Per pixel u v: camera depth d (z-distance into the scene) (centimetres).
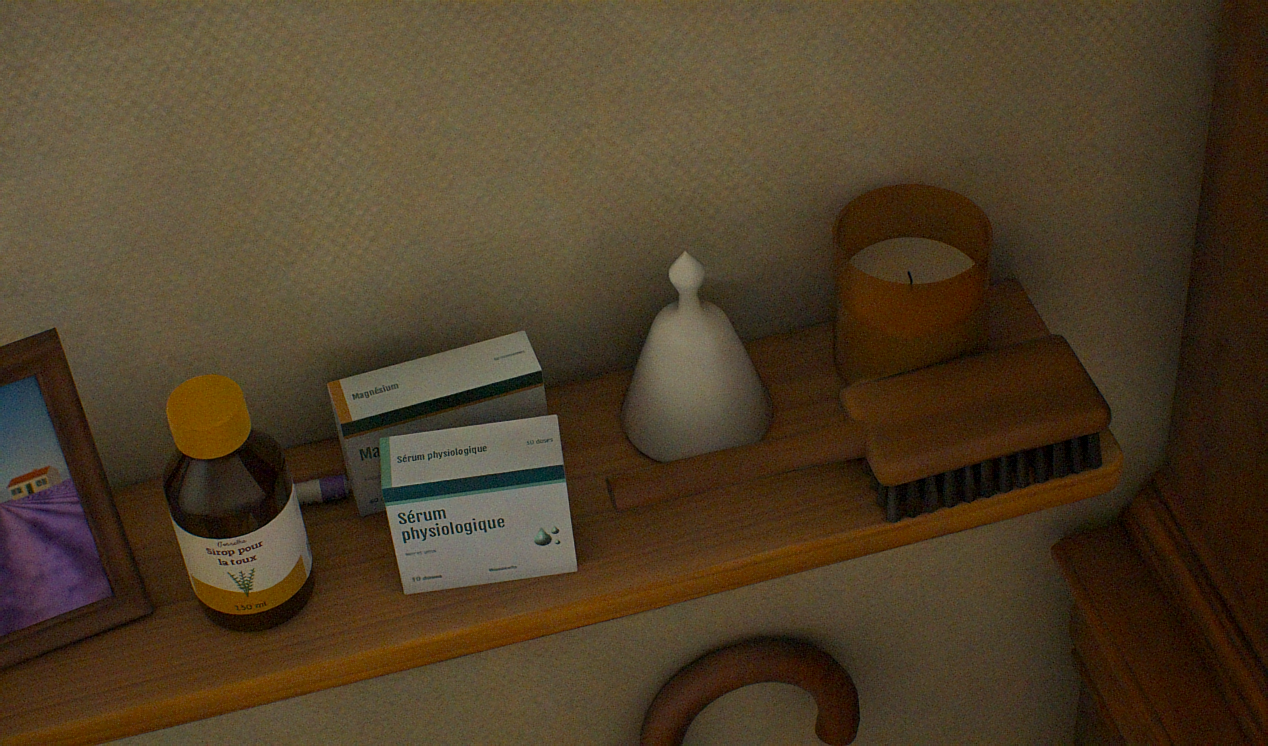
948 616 122.3
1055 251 105.9
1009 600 122.9
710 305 96.5
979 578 120.9
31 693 90.4
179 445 86.4
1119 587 115.0
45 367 86.3
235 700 90.7
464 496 89.7
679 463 93.1
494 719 117.6
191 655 91.5
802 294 103.2
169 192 89.9
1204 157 104.4
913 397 95.3
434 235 95.1
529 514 90.9
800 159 97.8
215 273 93.2
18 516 88.8
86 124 86.6
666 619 115.9
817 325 104.2
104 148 87.6
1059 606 124.6
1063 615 125.2
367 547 95.4
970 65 96.9
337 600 93.3
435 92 90.2
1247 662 107.9
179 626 92.7
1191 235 107.7
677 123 94.7
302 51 87.2
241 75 87.1
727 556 93.7
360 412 93.3
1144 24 98.0
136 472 99.3
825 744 127.1
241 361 96.8
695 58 92.7
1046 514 118.8
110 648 92.0
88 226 89.9
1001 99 98.6
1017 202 103.1
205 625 92.6
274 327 96.0
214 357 96.2
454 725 117.0
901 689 125.6
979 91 98.0
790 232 100.5
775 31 92.8
